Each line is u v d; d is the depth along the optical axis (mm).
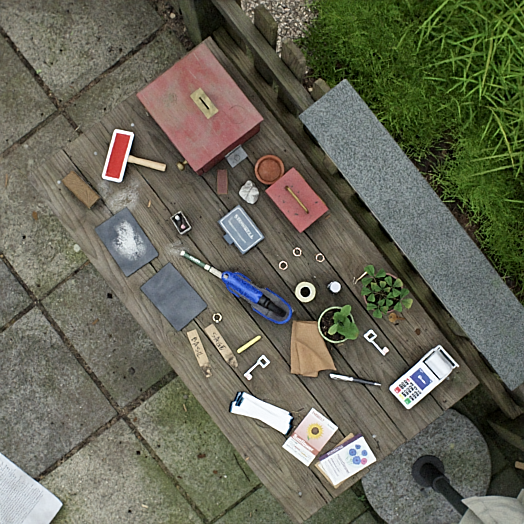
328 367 3144
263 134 3179
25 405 3950
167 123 2949
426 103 3975
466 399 3959
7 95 3985
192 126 2948
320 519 3940
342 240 3170
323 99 2328
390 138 2313
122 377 3955
